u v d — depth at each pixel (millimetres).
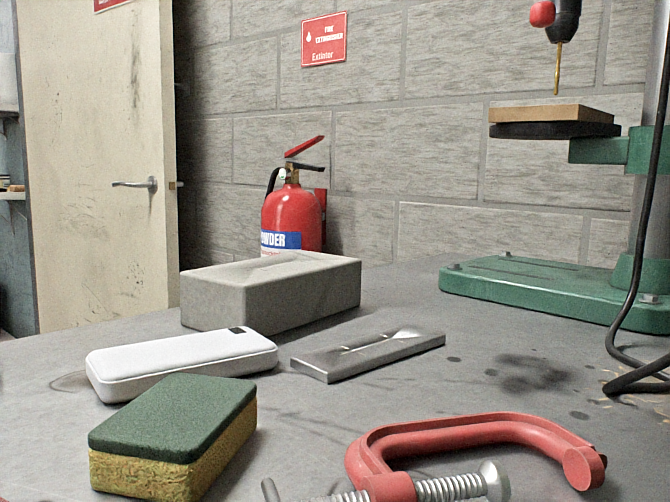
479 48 1026
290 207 1220
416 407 402
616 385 410
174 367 415
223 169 1624
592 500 295
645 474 321
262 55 1450
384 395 422
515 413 351
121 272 1721
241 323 523
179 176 1796
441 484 273
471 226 1076
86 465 318
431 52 1097
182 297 575
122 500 287
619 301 602
